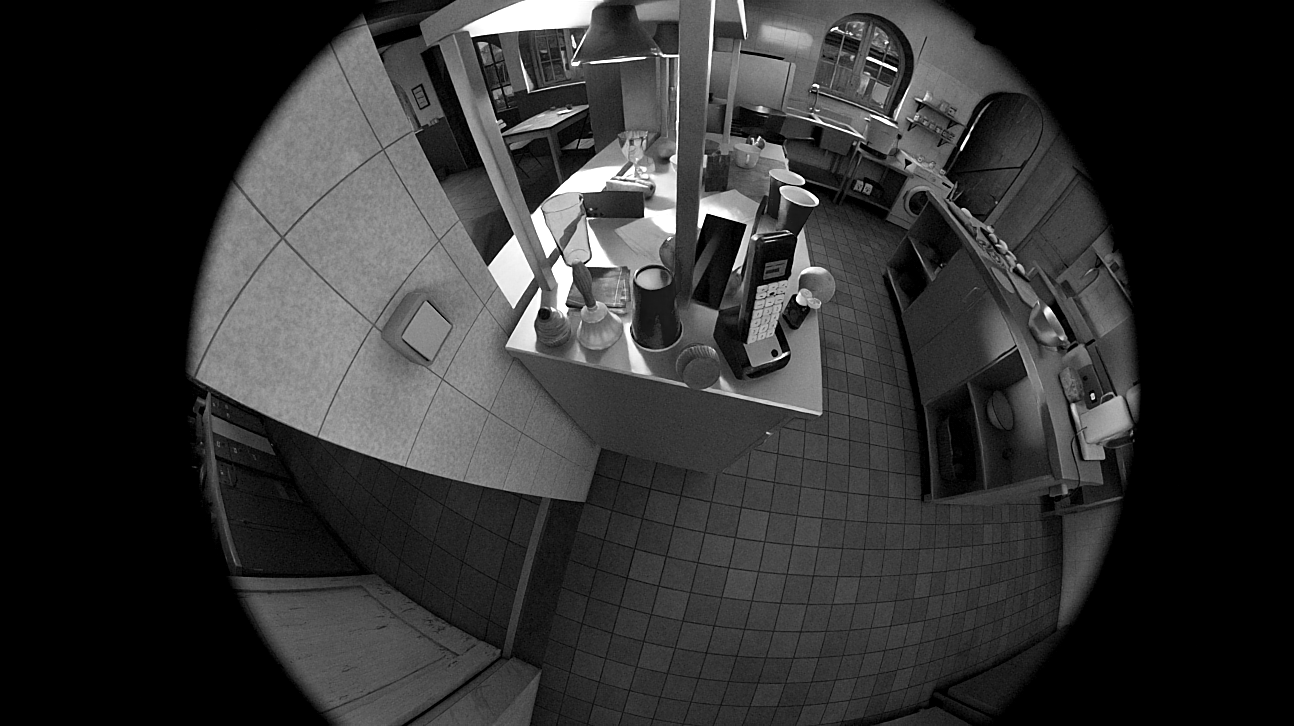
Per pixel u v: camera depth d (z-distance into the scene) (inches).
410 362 11.47
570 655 35.37
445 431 14.91
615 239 23.34
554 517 47.53
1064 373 18.65
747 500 48.79
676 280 16.90
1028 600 24.67
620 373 17.52
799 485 49.52
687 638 37.47
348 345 7.60
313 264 5.07
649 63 27.56
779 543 44.83
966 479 39.70
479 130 8.82
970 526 40.40
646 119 37.37
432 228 10.50
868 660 31.10
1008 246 69.41
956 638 27.92
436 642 27.71
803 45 54.07
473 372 16.92
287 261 3.94
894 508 45.56
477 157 135.19
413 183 8.25
